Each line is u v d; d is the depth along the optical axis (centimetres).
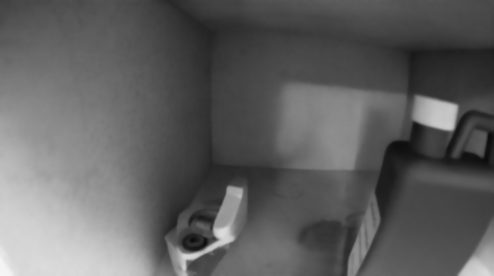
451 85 34.6
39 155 10.1
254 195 49.8
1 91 6.6
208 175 58.8
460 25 18.5
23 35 7.4
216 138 63.7
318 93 57.3
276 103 59.2
